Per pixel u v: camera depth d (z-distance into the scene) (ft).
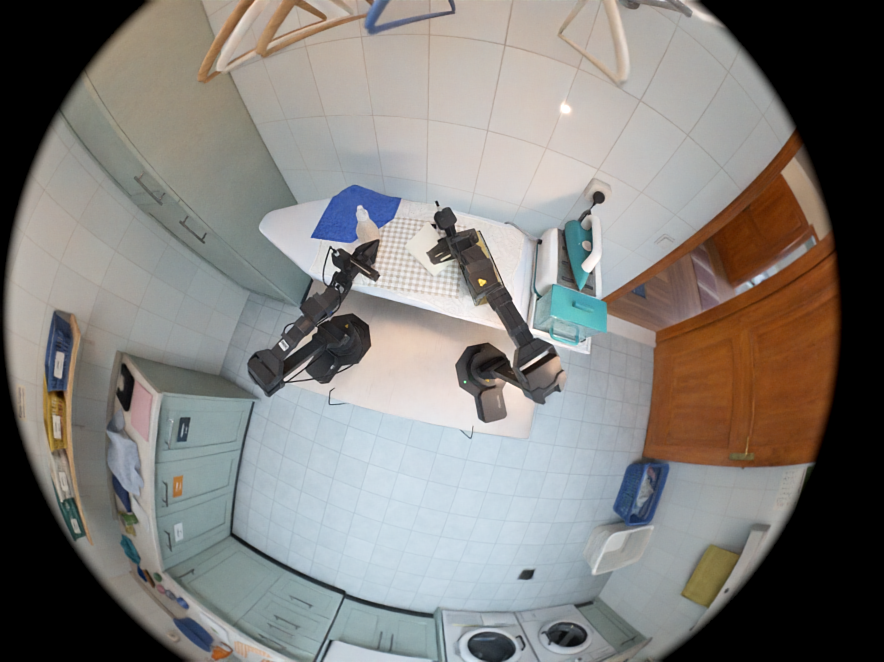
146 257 2.512
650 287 5.905
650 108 1.048
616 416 4.763
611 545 3.511
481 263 1.746
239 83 1.646
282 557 3.611
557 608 2.801
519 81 1.458
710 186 1.225
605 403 4.886
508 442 4.711
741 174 0.763
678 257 2.341
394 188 3.340
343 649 1.426
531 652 1.362
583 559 3.495
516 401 2.832
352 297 3.259
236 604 1.475
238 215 2.854
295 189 3.771
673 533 2.229
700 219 1.660
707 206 1.448
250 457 4.476
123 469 1.368
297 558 3.652
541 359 1.605
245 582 2.219
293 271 4.752
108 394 1.793
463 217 2.884
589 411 4.848
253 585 2.260
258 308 5.662
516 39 1.070
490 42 1.170
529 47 1.102
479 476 4.489
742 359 2.078
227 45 0.422
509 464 4.553
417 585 3.539
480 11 0.897
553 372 1.535
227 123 1.919
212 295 4.477
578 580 3.228
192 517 2.406
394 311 3.197
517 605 3.130
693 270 6.232
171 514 1.886
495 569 3.656
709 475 2.190
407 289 2.575
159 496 1.762
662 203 1.871
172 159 1.438
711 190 1.251
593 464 4.421
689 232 1.932
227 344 5.285
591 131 1.626
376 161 2.900
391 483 4.450
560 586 3.235
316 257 2.713
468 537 4.008
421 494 4.374
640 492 3.479
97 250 1.413
